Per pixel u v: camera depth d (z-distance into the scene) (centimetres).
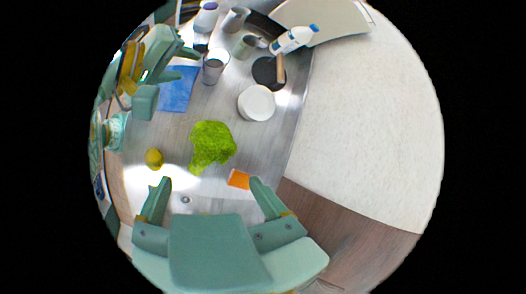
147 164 19.4
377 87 17.8
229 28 22.9
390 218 9.5
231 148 26.3
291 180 39.3
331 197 25.7
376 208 14.2
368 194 17.5
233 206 42.0
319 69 38.6
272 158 47.1
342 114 28.5
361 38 17.1
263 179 47.9
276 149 46.5
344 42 25.9
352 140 24.8
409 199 6.5
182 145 28.4
